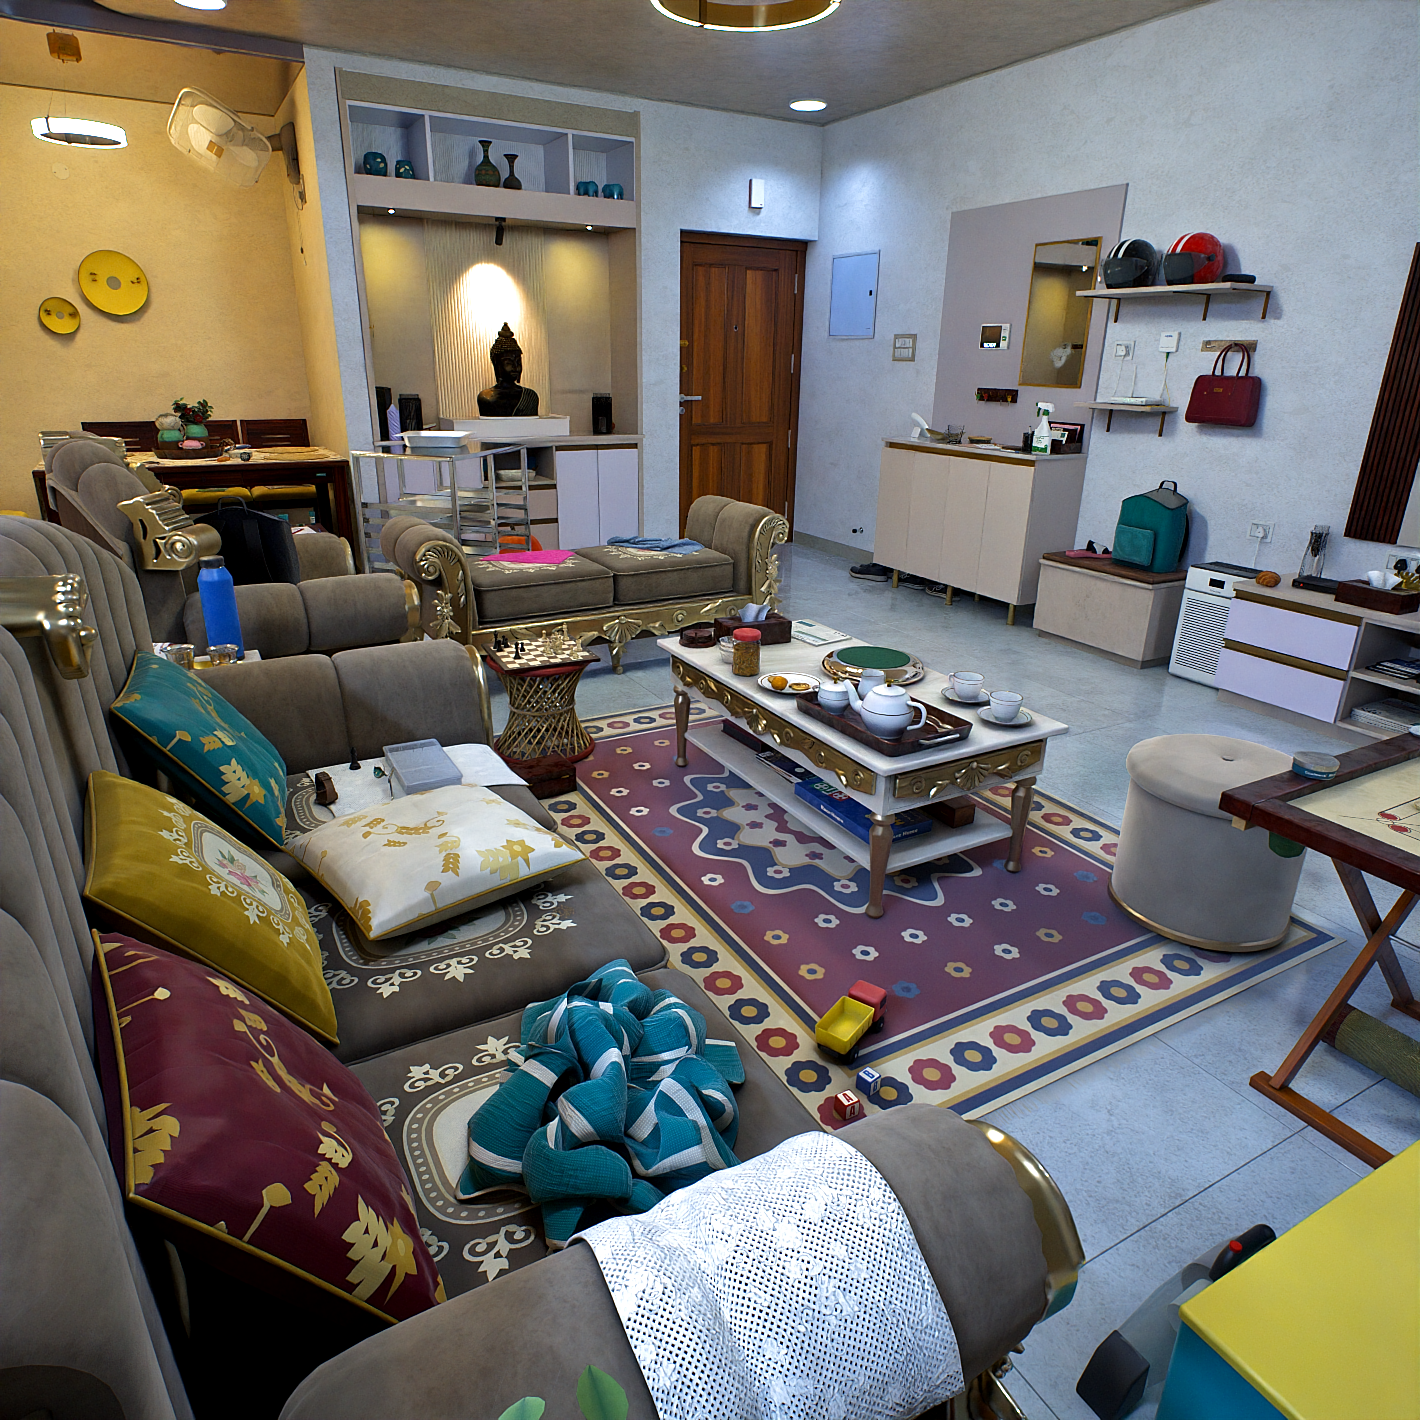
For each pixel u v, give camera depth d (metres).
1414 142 3.465
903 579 5.986
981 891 2.567
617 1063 1.065
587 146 5.871
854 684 2.662
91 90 5.412
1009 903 2.512
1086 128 4.611
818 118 6.128
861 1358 0.719
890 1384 0.727
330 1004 1.277
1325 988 2.200
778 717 2.626
